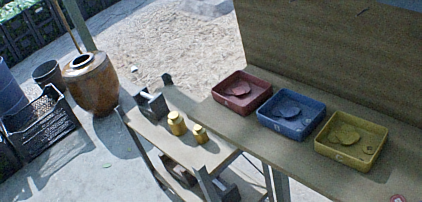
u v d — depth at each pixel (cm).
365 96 73.2
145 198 184.5
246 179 162.3
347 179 61.3
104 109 245.8
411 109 64.7
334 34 69.8
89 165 216.2
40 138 253.9
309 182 63.3
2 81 251.3
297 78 88.0
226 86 92.2
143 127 145.5
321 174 63.9
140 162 207.9
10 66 394.4
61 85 298.1
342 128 70.3
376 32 61.1
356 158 60.5
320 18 70.0
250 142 75.5
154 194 185.4
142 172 200.8
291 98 82.1
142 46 329.5
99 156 220.9
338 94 79.8
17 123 249.2
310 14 71.5
